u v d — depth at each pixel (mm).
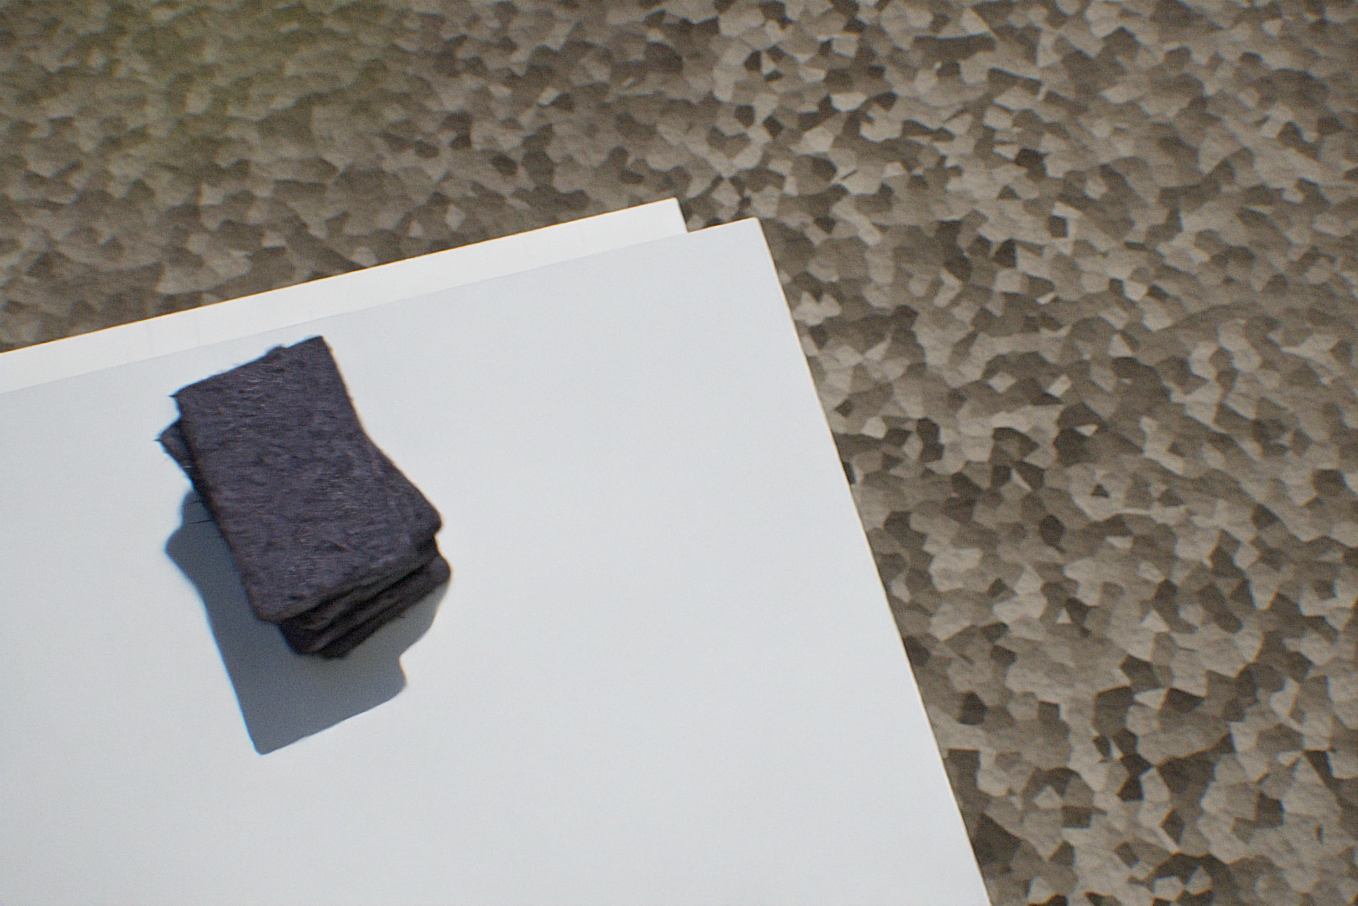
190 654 967
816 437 1025
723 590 985
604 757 945
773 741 949
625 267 1072
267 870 918
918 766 944
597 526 1001
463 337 1051
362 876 917
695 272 1071
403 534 896
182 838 925
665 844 926
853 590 986
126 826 927
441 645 970
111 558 990
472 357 1045
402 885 916
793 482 1013
